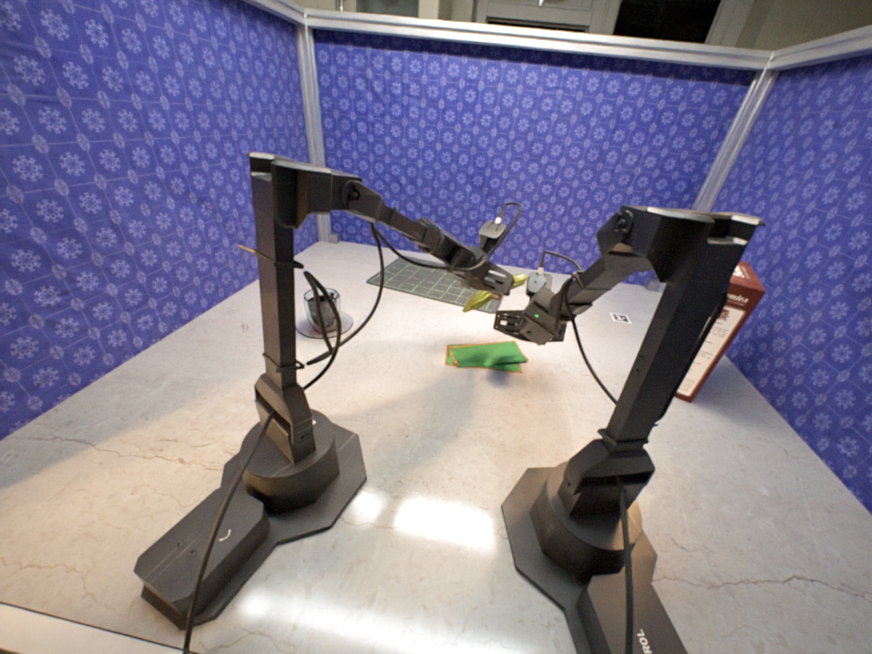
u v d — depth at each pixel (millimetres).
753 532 520
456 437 618
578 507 419
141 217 682
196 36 733
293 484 448
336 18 1020
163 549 379
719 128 1038
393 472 546
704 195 1104
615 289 1277
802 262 765
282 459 456
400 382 728
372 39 1057
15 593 377
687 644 396
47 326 561
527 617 403
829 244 711
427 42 1040
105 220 620
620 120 1066
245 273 1006
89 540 426
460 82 1079
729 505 555
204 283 864
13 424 539
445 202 1281
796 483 605
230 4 804
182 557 374
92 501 465
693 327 310
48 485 478
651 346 324
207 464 527
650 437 664
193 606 333
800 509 561
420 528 477
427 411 665
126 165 639
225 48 810
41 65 503
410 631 382
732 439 681
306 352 783
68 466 503
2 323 507
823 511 562
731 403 776
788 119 869
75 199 570
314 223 1347
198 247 828
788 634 414
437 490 528
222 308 905
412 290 1099
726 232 292
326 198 325
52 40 510
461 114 1125
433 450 589
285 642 364
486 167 1196
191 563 370
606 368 844
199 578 330
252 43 888
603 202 1197
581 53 987
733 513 543
